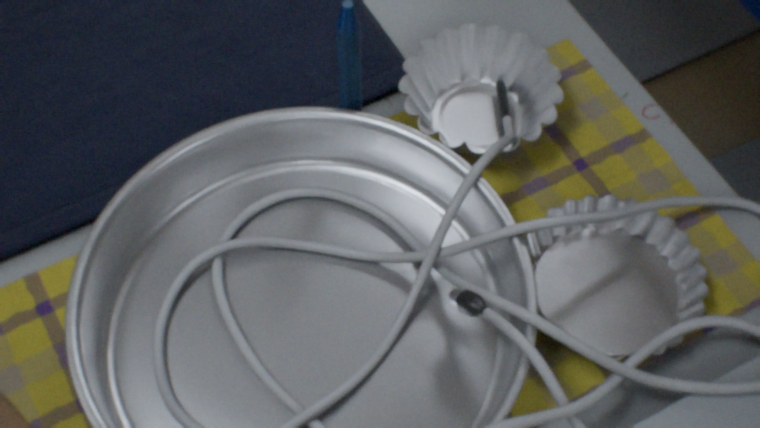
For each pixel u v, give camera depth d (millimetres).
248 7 703
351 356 567
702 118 1357
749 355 575
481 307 539
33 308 585
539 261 602
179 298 586
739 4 1459
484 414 551
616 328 579
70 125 649
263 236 608
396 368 564
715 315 559
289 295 587
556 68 639
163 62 677
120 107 657
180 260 599
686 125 1351
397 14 707
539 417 502
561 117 660
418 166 612
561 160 643
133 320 578
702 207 625
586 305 587
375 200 622
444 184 606
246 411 550
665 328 579
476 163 581
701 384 540
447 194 611
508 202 626
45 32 690
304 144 624
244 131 604
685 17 1450
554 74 641
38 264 601
